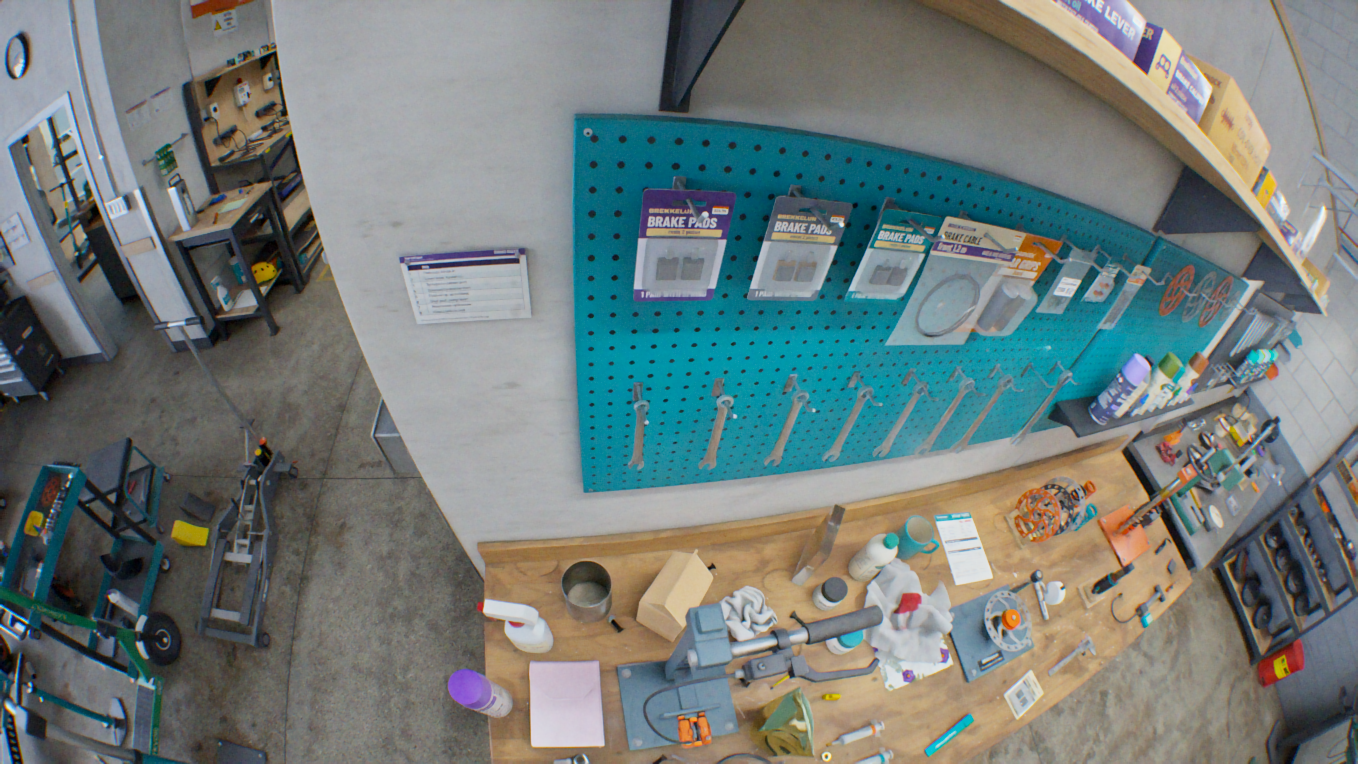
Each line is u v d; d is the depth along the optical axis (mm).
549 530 934
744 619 955
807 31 352
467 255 462
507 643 857
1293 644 1006
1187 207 505
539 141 395
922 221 445
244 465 1722
